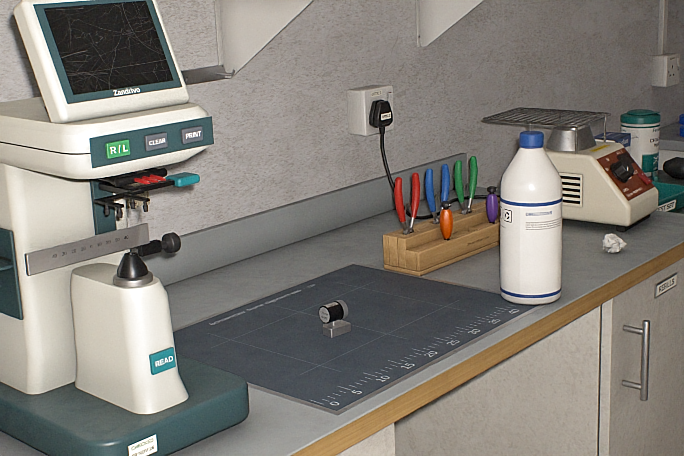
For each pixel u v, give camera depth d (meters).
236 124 1.815
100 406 1.152
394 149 2.157
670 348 1.930
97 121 1.036
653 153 2.705
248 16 1.709
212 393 1.174
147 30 1.115
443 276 1.715
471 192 1.878
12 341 1.204
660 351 1.898
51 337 1.192
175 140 1.082
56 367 1.202
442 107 2.263
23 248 1.154
